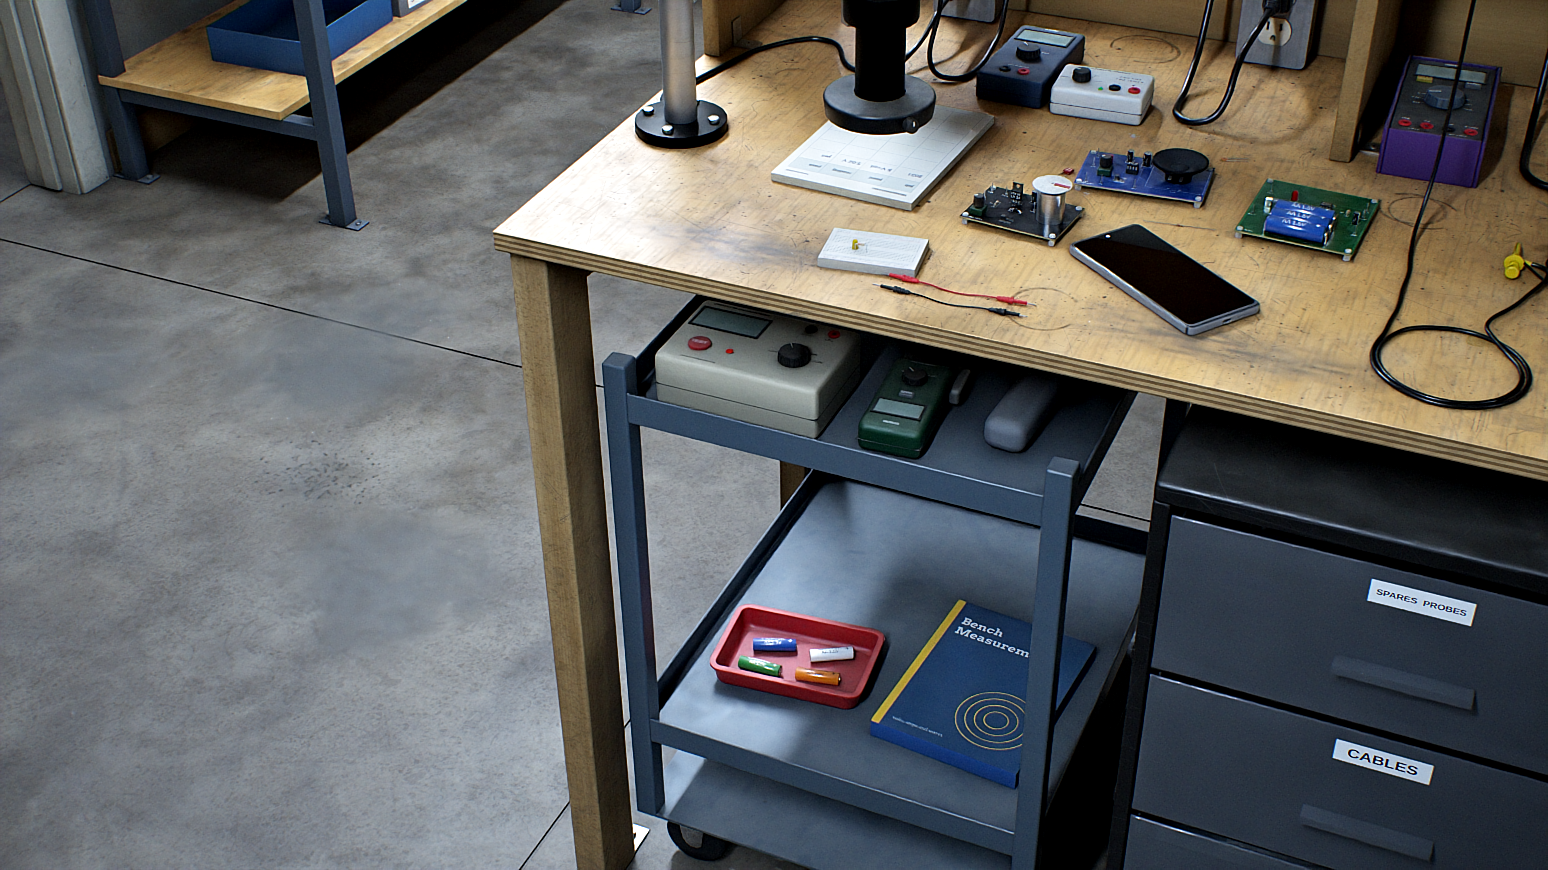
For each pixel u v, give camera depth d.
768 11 1.999
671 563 2.586
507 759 2.270
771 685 2.027
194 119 3.797
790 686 2.011
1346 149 1.678
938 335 1.461
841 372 1.732
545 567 1.829
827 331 1.764
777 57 1.907
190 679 2.400
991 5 1.959
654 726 1.971
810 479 2.339
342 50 3.549
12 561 2.612
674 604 2.511
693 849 2.115
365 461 2.803
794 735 1.986
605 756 1.988
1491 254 1.541
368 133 3.767
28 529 2.674
